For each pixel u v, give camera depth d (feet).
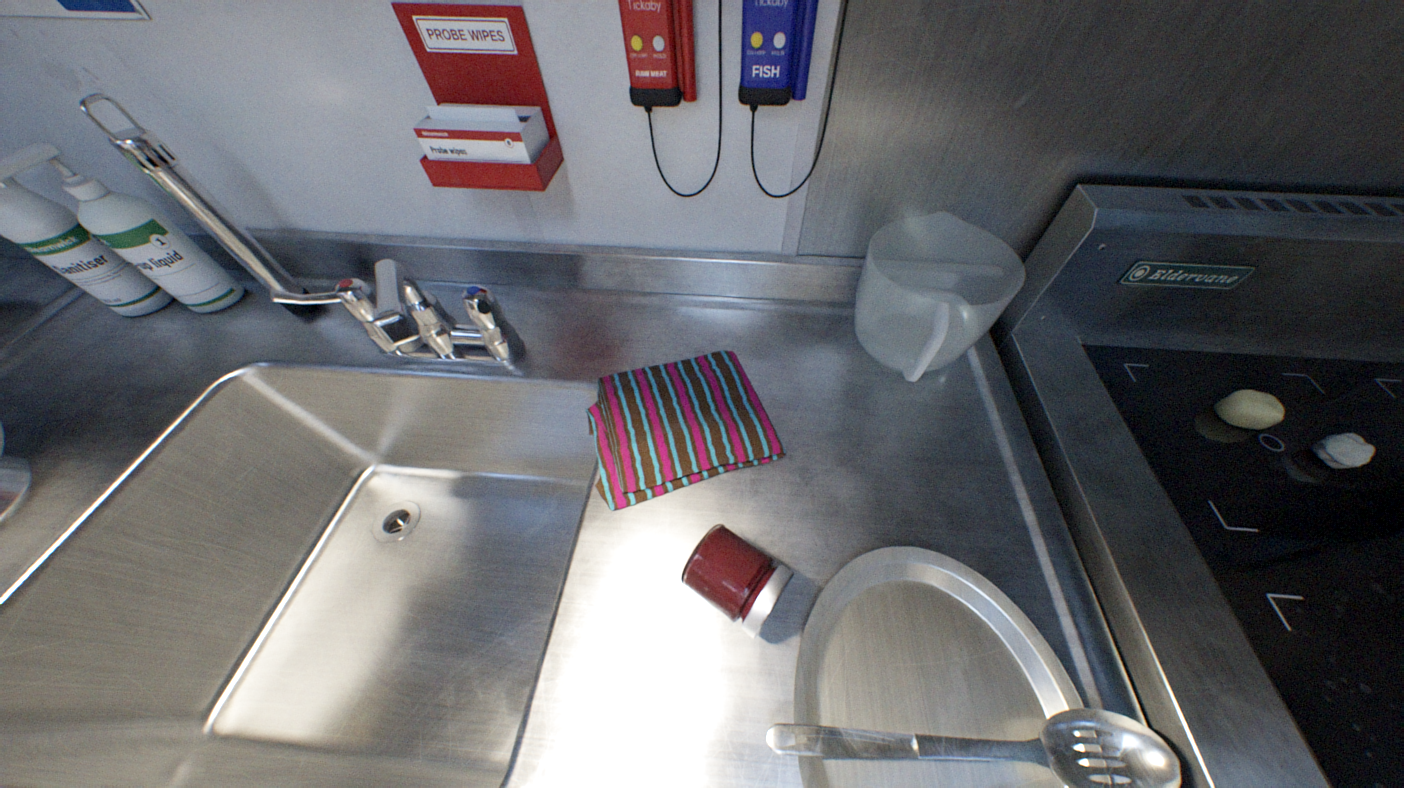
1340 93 1.518
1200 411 1.870
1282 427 1.822
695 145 1.837
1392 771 1.169
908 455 1.828
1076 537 1.659
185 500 1.973
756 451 1.787
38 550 1.588
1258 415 1.747
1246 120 1.603
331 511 2.677
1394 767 1.174
